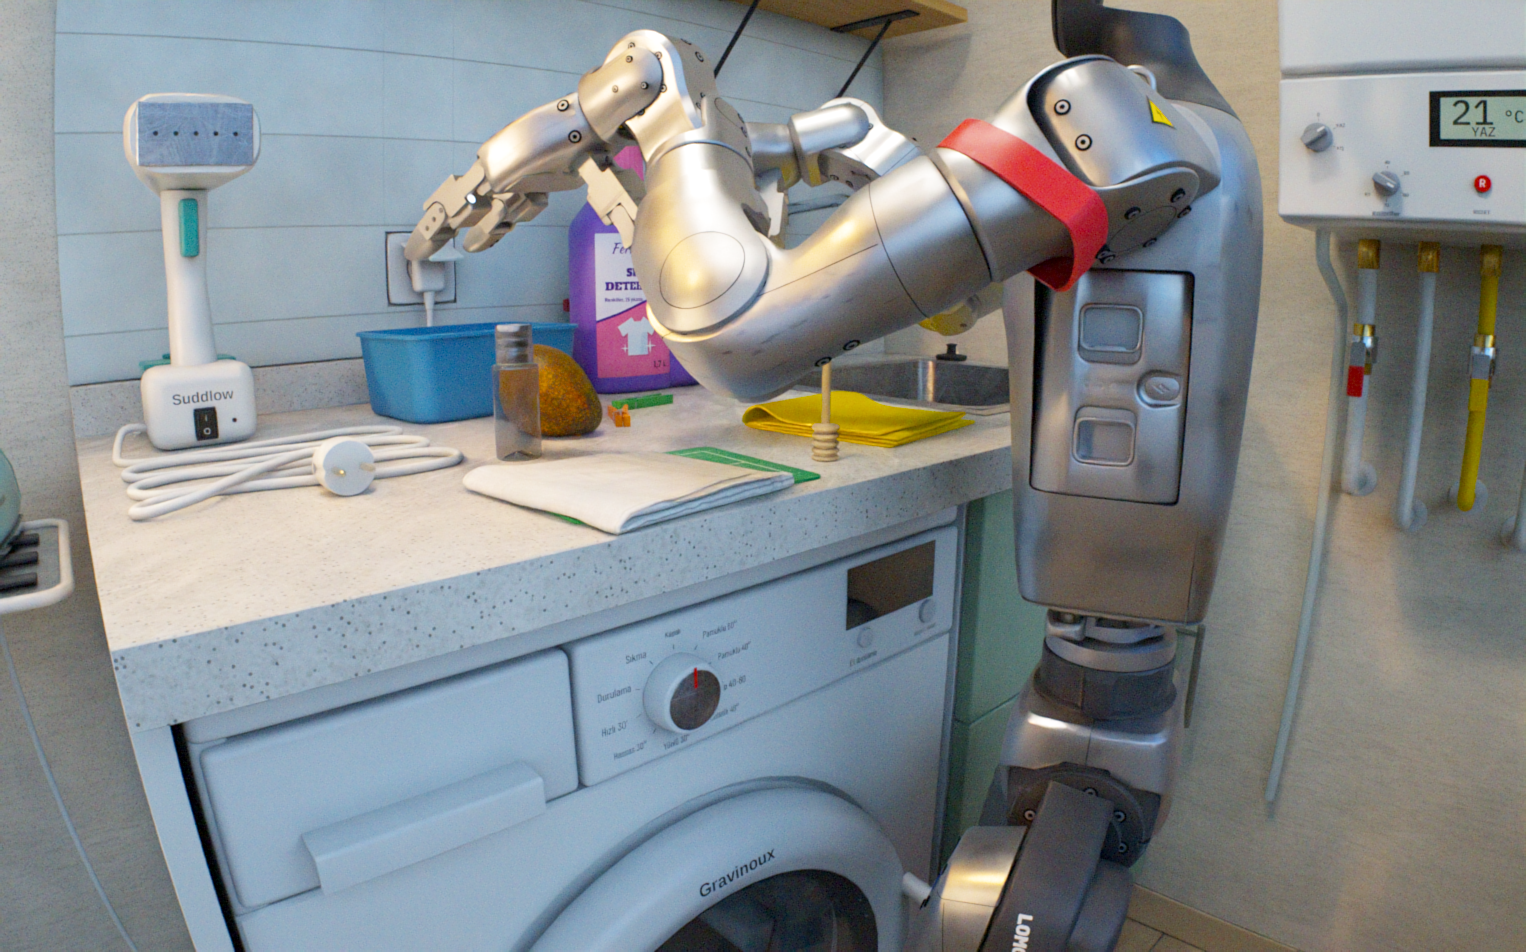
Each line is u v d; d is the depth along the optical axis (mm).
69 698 758
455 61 952
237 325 837
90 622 770
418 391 778
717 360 385
